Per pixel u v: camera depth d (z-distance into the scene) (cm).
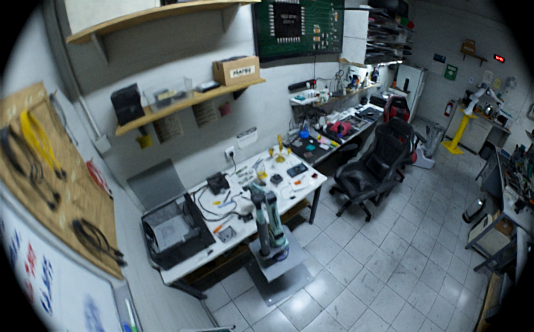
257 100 154.1
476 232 132.5
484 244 119.0
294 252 124.0
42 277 17.4
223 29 105.6
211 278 158.1
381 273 146.1
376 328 106.0
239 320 126.4
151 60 89.1
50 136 40.6
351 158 286.5
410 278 134.0
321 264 164.4
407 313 108.2
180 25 88.2
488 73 198.4
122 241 73.3
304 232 195.0
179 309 85.3
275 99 165.8
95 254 43.8
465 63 236.0
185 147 133.5
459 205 185.3
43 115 37.5
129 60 80.7
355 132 208.6
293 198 140.1
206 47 105.9
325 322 119.8
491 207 164.6
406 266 145.0
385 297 126.5
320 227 197.9
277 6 112.4
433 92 333.6
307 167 161.5
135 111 82.2
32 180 23.2
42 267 18.9
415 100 313.2
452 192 205.4
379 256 160.6
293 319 125.3
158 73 95.9
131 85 84.0
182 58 100.4
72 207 42.9
